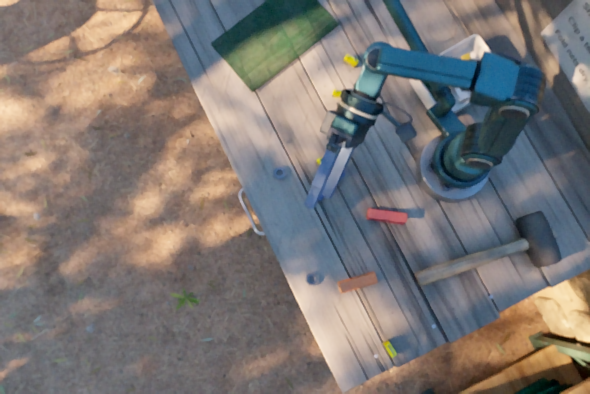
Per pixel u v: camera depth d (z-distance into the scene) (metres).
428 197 1.065
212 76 1.120
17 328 1.890
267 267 1.903
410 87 1.105
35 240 1.941
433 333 1.020
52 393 1.849
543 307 1.775
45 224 1.951
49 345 1.877
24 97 2.035
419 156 1.055
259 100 1.110
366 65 0.677
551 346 1.681
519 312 1.855
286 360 1.848
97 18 2.085
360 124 0.717
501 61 0.628
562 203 1.057
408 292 1.034
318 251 1.052
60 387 1.851
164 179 1.967
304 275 1.045
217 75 1.120
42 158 1.993
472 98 0.641
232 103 1.109
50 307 1.899
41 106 2.027
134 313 1.888
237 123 1.101
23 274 1.921
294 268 1.048
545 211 1.055
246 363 1.849
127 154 1.987
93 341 1.875
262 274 1.899
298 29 1.128
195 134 1.995
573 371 1.664
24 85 2.043
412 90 1.104
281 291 1.888
